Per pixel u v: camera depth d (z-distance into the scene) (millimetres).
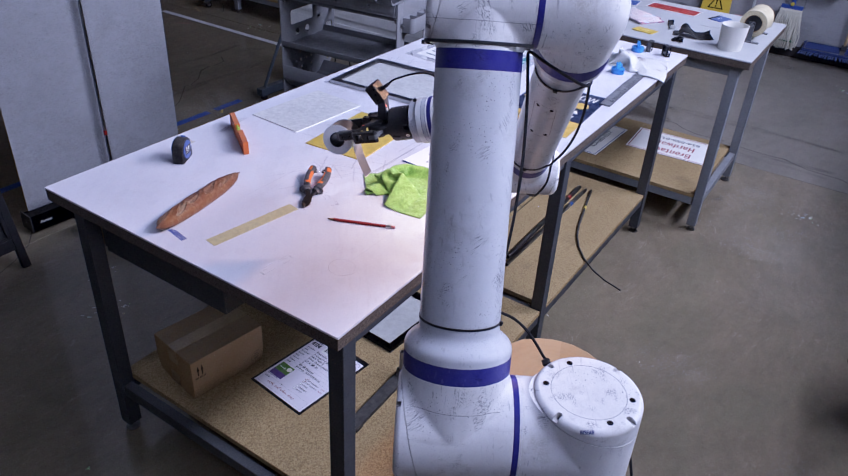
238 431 2099
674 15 3757
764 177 4222
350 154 2150
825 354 2878
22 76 3063
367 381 2302
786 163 4405
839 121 5048
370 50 3570
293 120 2342
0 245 2985
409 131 1555
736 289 3231
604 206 3368
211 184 1889
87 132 3394
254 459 2288
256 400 2207
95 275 2031
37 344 2687
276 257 1675
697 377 2723
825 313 3112
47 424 2365
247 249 1697
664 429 2489
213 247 1696
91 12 3201
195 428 2126
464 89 922
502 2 896
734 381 2715
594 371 1071
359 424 2123
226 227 1774
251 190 1938
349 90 2603
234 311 2346
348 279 1616
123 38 3367
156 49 3526
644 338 2904
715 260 3427
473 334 989
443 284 980
